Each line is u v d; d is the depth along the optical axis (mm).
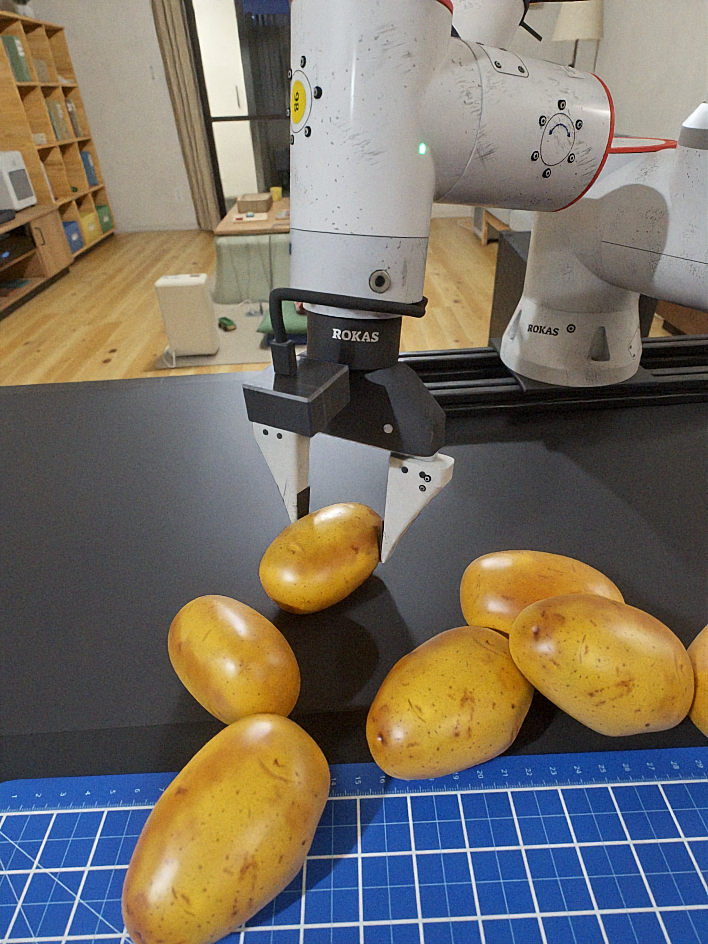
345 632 362
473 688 267
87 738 307
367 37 240
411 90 253
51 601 393
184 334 2526
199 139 4572
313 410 271
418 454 329
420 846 256
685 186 401
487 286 3386
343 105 252
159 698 326
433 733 255
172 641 303
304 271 294
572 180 329
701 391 594
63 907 241
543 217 522
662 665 262
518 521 447
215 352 2592
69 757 299
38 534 454
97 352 2716
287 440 375
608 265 483
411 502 347
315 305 306
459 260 3910
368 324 305
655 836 256
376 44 241
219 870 211
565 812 266
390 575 402
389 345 319
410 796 274
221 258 3130
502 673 276
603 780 277
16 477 524
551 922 231
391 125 256
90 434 587
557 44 4487
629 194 447
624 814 264
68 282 3781
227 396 650
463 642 291
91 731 311
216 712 281
